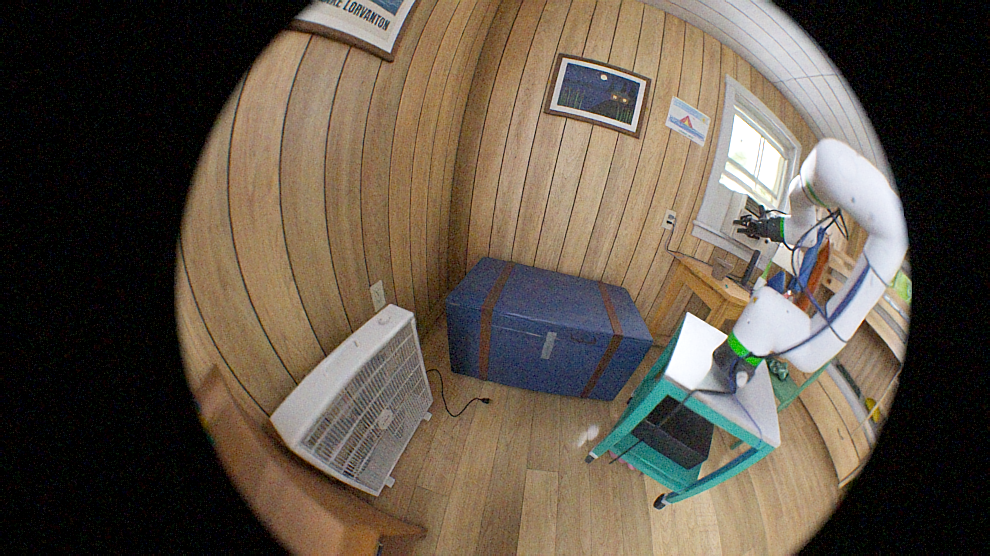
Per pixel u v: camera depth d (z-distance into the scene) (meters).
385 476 0.436
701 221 1.062
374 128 0.411
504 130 0.940
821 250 0.910
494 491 0.546
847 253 0.804
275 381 0.217
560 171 1.035
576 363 0.885
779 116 0.563
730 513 0.366
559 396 1.009
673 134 0.862
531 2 0.483
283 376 0.249
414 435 0.649
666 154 0.926
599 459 0.727
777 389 0.593
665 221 1.103
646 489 0.591
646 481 0.626
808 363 0.232
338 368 0.329
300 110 0.145
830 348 0.167
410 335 0.574
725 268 0.782
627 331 0.830
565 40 0.646
